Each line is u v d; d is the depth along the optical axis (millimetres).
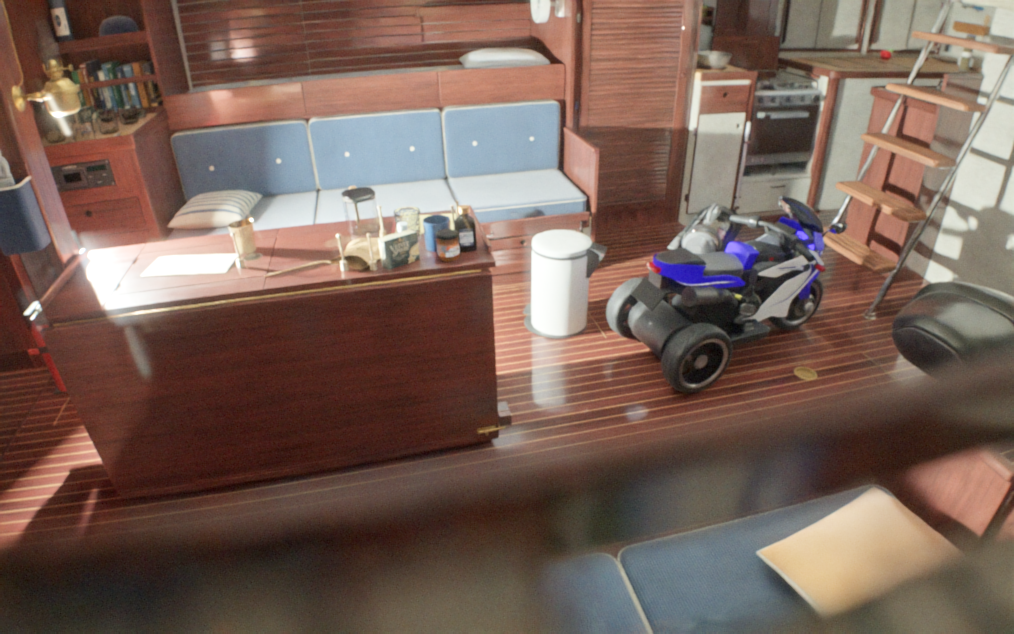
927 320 1567
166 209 2830
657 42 3312
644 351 2632
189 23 3352
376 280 1692
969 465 1139
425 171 3347
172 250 1873
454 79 3204
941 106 2653
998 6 2457
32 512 1859
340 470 2046
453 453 2108
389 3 3584
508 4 3630
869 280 3166
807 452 148
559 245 2573
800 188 3934
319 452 1911
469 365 1879
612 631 1083
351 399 1839
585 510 139
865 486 163
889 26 4171
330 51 3622
